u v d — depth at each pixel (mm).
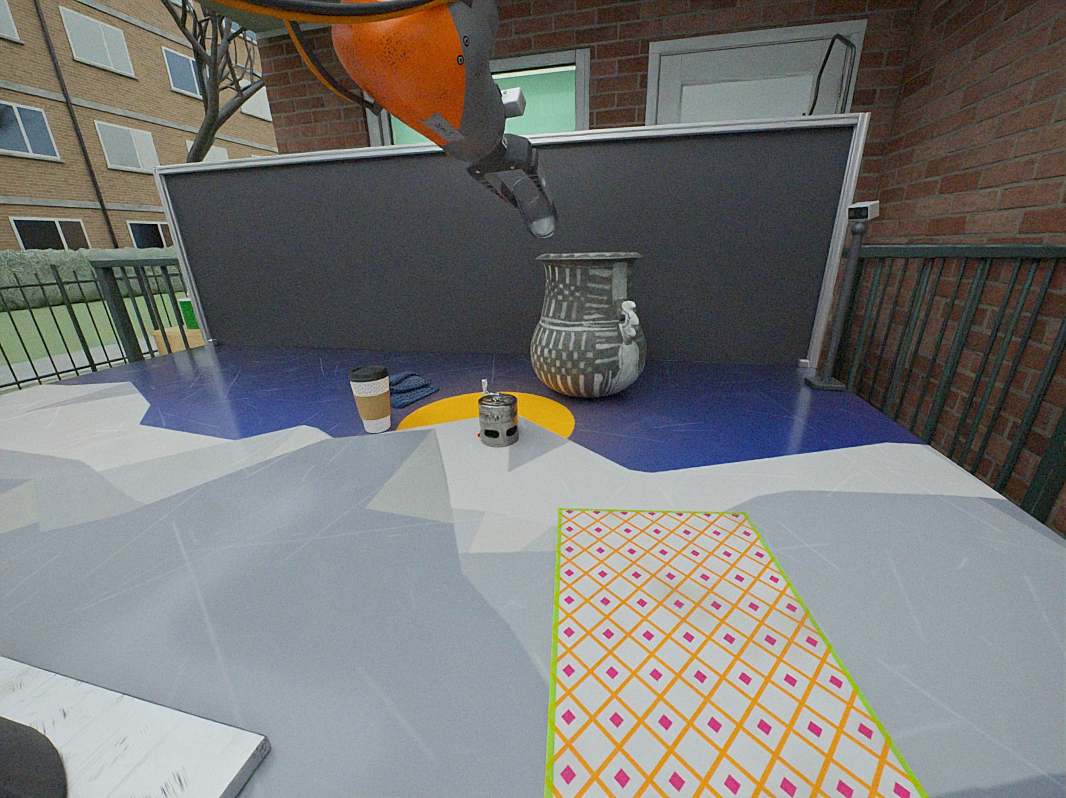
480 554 415
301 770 242
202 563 407
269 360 1166
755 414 739
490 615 346
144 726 254
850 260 784
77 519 477
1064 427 1005
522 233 1056
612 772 238
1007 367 1229
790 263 953
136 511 491
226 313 1338
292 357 1194
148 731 251
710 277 999
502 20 2128
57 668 302
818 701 272
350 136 2517
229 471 579
